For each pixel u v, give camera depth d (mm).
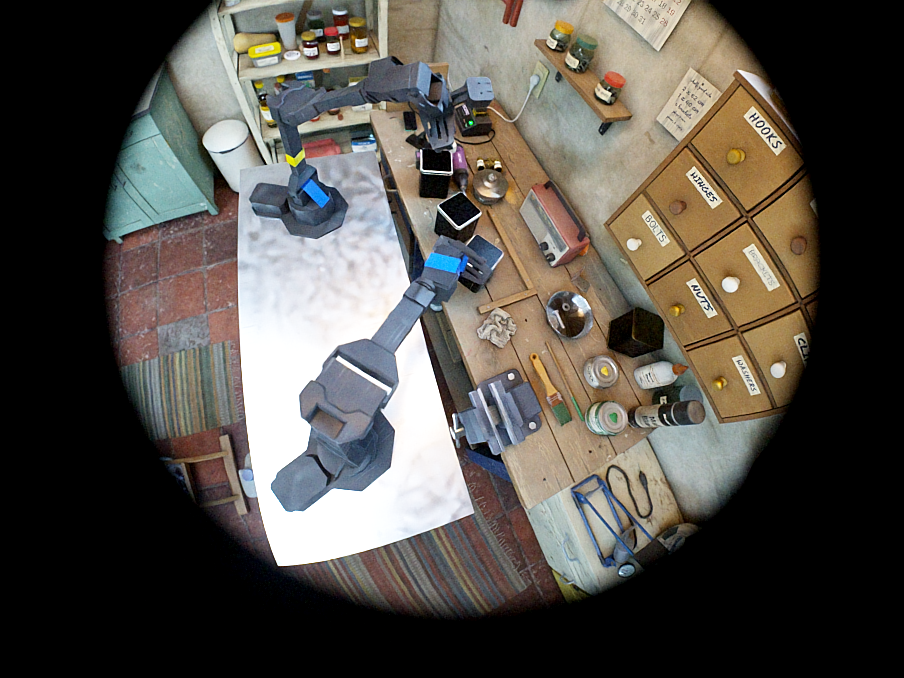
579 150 1057
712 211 539
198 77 1460
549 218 966
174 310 1555
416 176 1125
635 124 827
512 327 899
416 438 748
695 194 562
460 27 1541
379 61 497
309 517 627
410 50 1867
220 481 1243
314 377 772
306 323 830
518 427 680
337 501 654
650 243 692
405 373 815
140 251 1657
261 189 936
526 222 1093
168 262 1666
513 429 677
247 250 894
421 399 792
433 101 519
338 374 400
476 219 938
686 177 570
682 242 620
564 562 1046
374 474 688
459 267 593
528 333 920
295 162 770
